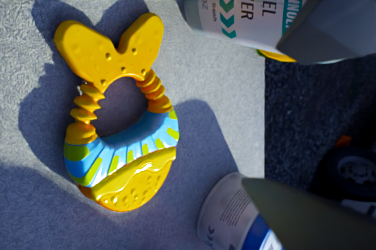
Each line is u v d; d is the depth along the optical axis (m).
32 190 0.188
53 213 0.205
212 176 0.342
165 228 0.310
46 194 0.196
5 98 0.159
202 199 0.344
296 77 2.308
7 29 0.149
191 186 0.318
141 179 0.219
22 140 0.173
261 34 0.191
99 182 0.195
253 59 0.325
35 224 0.198
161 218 0.298
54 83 0.175
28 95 0.167
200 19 0.218
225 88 0.301
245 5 0.188
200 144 0.303
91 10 0.176
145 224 0.283
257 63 0.329
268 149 2.418
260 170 0.436
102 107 0.204
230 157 0.358
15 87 0.160
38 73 0.166
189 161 0.300
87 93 0.179
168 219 0.308
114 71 0.187
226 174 0.365
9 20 0.148
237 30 0.202
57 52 0.170
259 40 0.196
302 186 3.453
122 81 0.209
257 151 0.407
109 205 0.204
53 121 0.182
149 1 0.202
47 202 0.199
